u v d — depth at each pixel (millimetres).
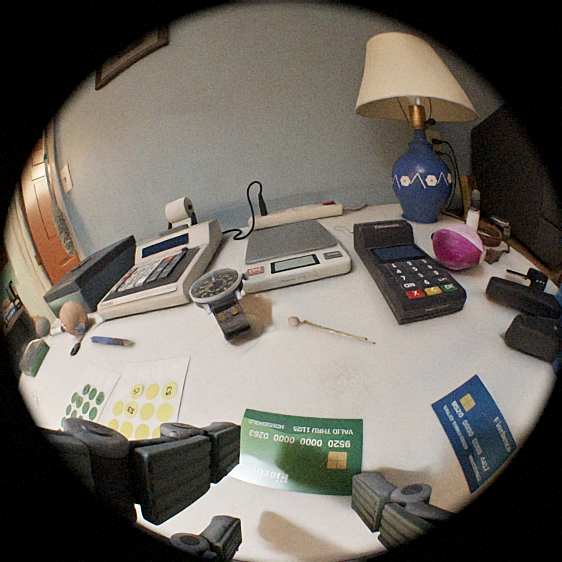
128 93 275
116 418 118
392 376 128
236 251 390
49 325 275
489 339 118
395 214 422
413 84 156
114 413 122
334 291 228
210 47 245
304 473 84
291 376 149
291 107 386
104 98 248
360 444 93
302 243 295
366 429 101
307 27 218
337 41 249
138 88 276
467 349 122
